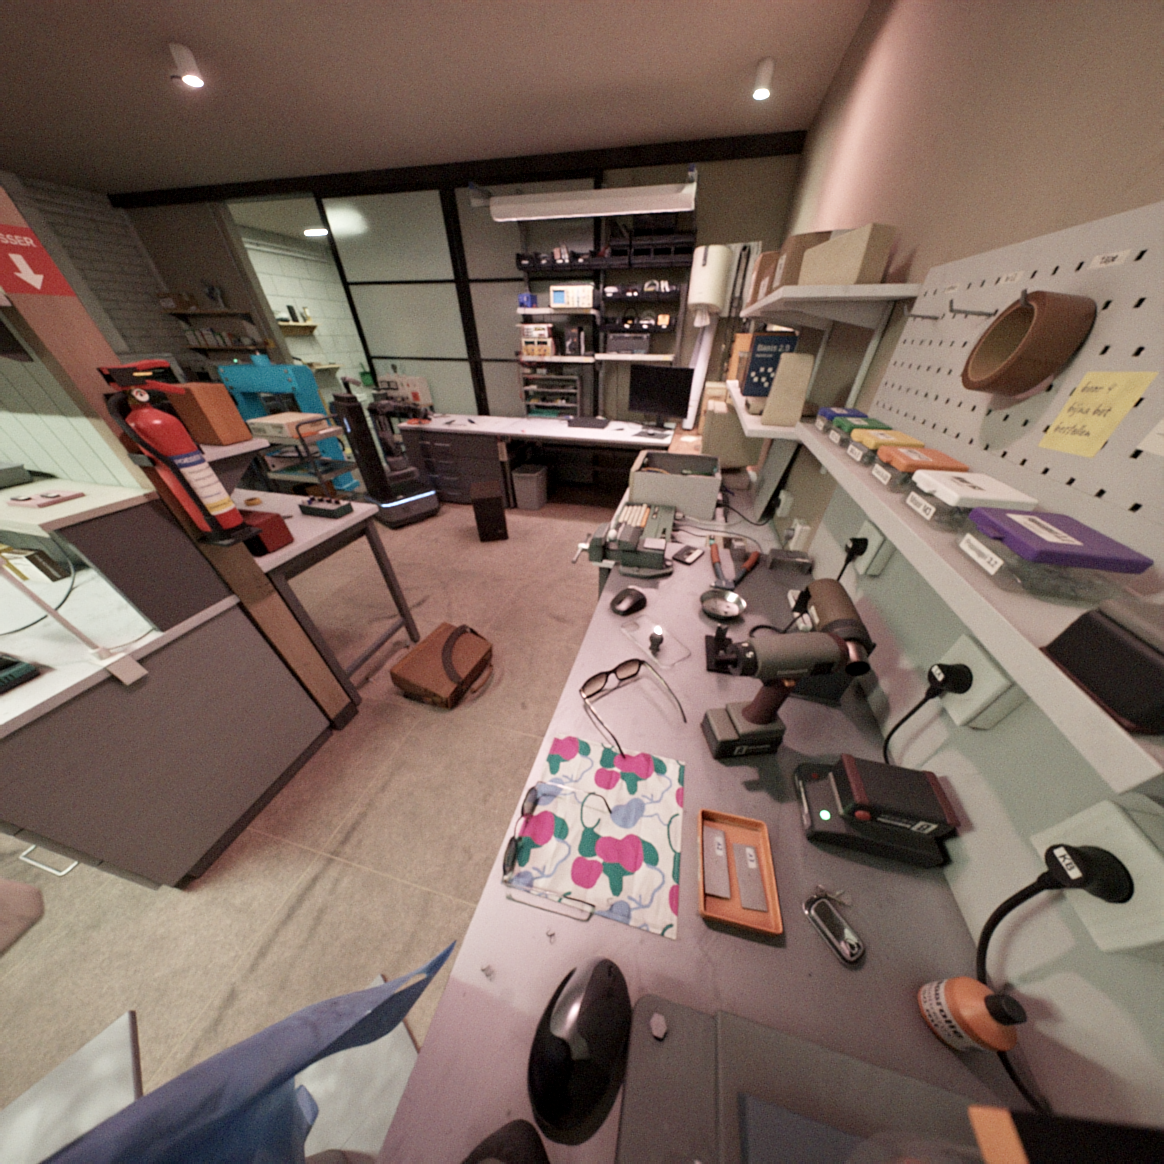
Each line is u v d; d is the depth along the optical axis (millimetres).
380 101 2039
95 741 882
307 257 5231
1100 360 376
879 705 645
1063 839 313
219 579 1072
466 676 1693
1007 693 396
